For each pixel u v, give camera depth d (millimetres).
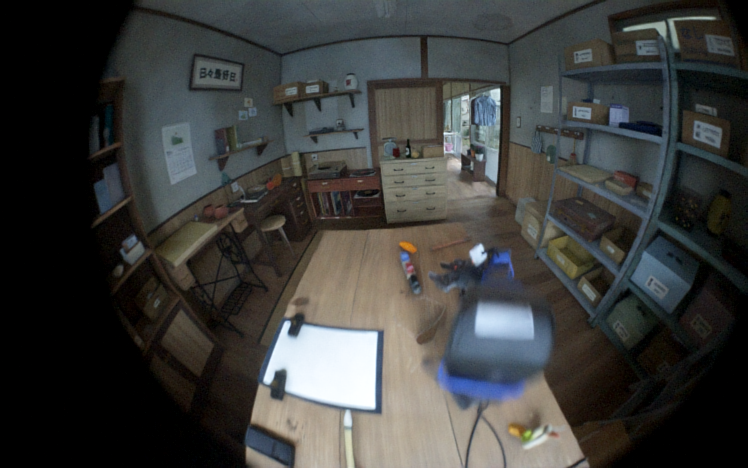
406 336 447
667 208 573
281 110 2238
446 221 2454
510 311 124
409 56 2316
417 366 353
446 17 1721
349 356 358
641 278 561
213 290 738
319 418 155
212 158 997
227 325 669
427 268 738
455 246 871
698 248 237
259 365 519
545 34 1606
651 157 763
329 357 341
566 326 893
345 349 378
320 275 661
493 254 429
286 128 2332
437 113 2554
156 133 387
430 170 2295
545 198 2066
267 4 831
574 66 1028
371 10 1455
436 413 219
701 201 279
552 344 90
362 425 169
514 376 89
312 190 2179
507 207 2733
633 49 541
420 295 605
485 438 137
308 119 2357
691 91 346
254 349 614
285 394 184
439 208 2455
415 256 811
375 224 2402
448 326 480
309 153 2491
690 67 217
